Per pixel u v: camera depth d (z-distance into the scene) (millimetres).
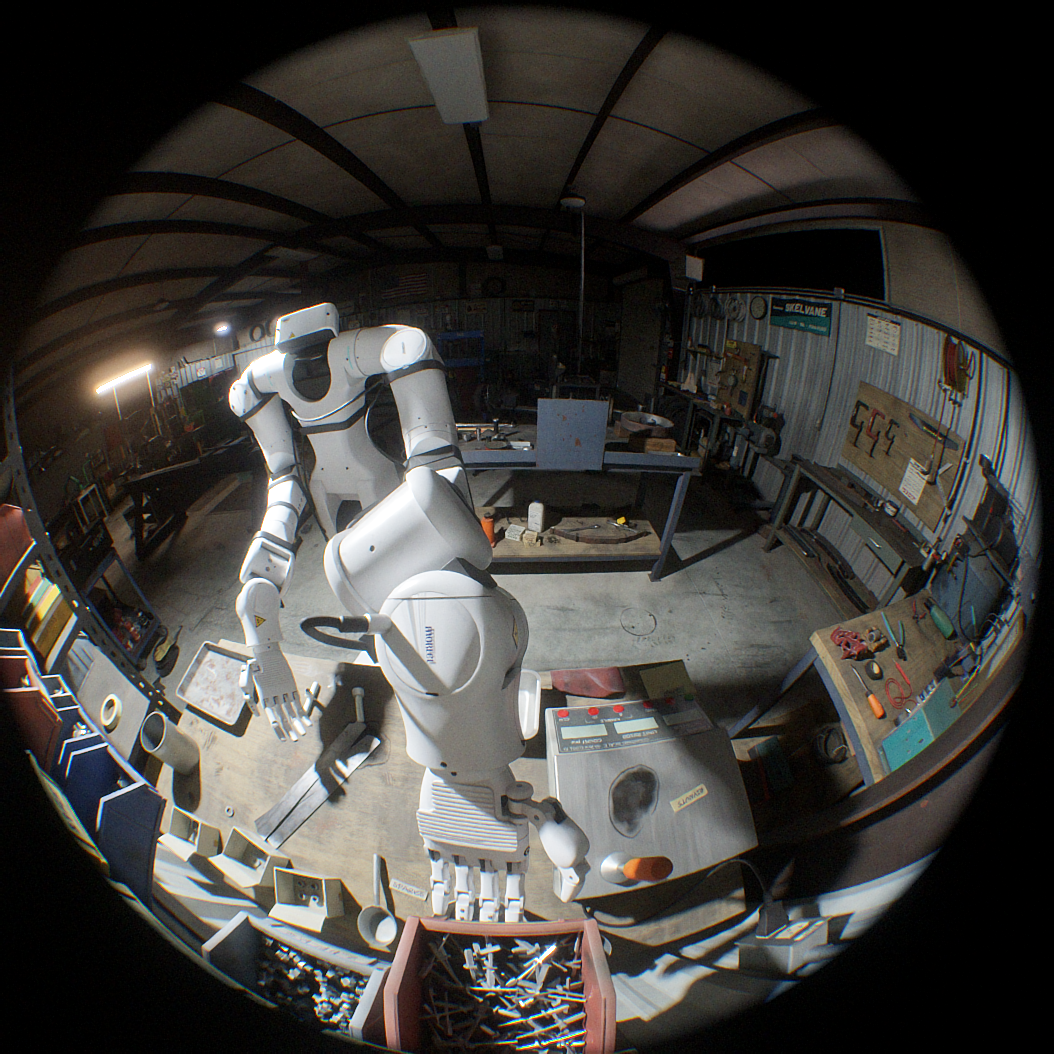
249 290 4907
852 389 1543
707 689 1424
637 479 3430
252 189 1398
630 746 414
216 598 1896
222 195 1050
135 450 3893
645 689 591
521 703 580
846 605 1450
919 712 213
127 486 2122
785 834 249
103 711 258
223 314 5422
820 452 2123
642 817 306
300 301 6819
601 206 3114
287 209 2218
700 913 197
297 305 6875
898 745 239
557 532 2151
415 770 462
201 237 1704
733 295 2868
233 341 7000
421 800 173
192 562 2234
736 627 1740
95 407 2537
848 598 1492
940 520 803
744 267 2526
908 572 882
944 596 559
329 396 557
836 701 510
